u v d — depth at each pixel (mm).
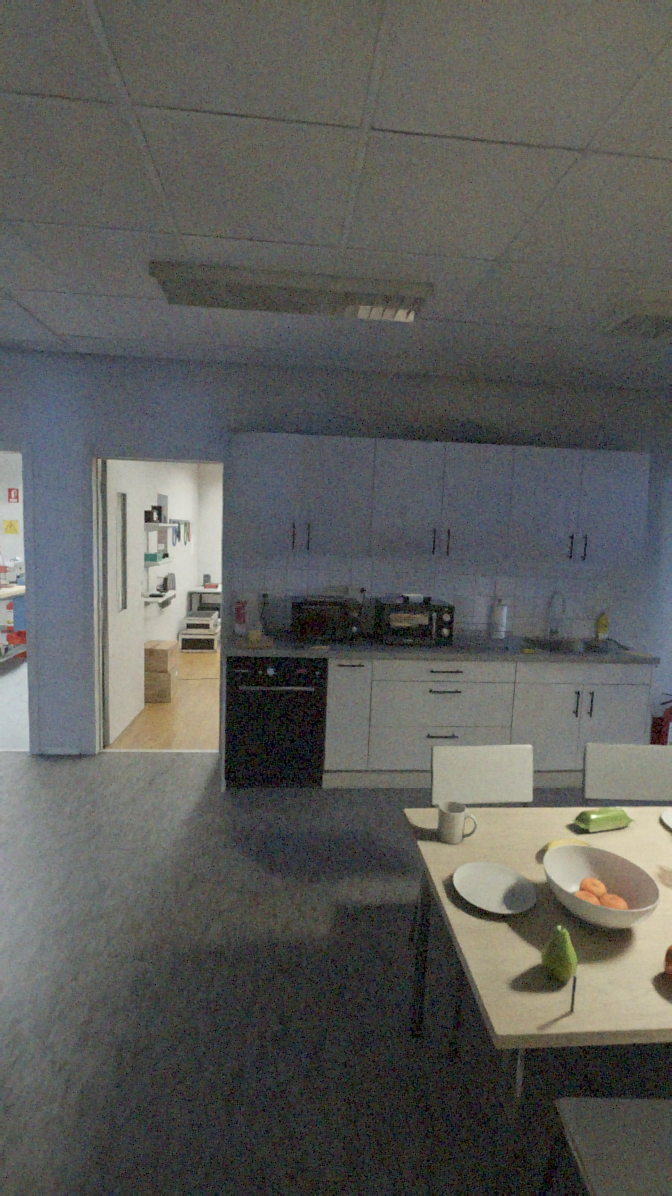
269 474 3376
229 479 3671
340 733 3353
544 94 1329
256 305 2554
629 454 3547
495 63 1247
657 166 1568
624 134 1449
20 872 2517
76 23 1188
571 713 3462
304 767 3348
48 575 3661
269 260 2206
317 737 3332
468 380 3733
